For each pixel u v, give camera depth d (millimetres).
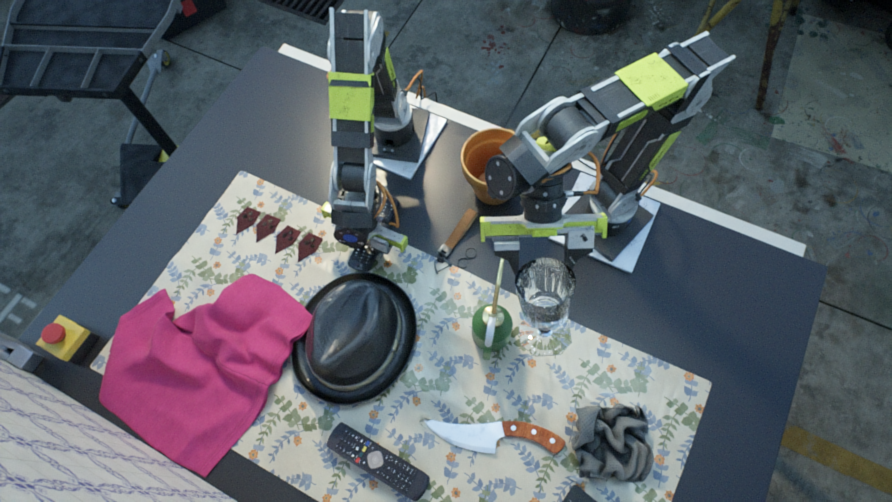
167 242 1262
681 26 2641
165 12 1819
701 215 1230
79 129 2559
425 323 1153
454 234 1222
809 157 2319
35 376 1143
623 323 1136
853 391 1932
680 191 2279
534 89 2531
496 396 1088
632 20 2671
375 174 1020
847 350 1990
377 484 1033
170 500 795
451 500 1015
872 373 1954
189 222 1281
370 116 941
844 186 2256
